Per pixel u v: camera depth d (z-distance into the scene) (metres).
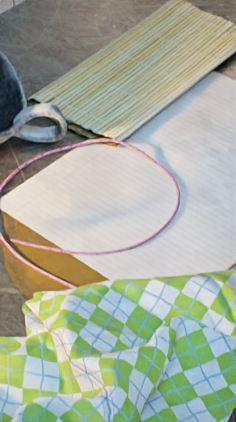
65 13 1.289
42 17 1.283
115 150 1.102
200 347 0.891
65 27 1.267
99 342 0.868
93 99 1.155
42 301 0.919
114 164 1.086
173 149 1.103
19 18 1.282
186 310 0.923
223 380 0.885
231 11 1.291
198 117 1.141
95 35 1.255
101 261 0.988
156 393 0.876
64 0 1.310
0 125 1.113
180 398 0.872
